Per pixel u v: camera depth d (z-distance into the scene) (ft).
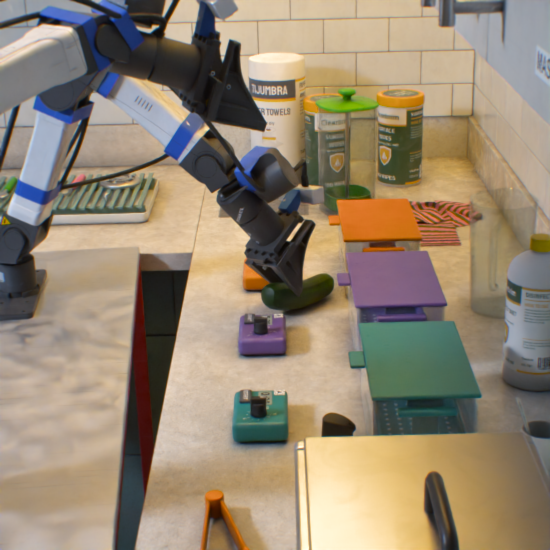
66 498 4.212
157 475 4.469
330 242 7.018
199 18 4.482
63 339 5.578
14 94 3.948
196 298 6.204
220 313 5.998
